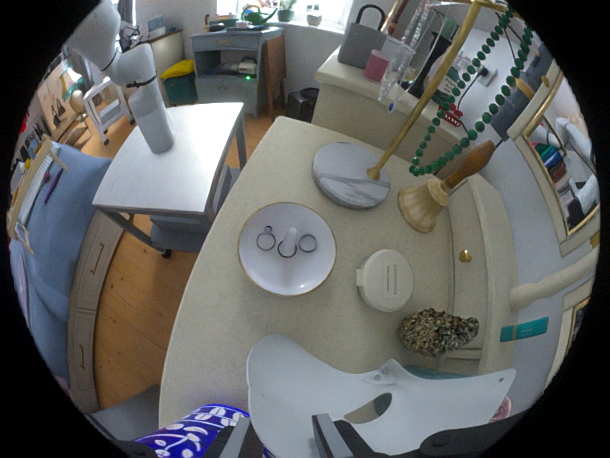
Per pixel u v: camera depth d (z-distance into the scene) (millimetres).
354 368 146
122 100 909
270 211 195
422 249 225
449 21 124
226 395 112
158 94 293
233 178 854
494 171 254
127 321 589
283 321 161
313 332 160
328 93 303
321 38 977
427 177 299
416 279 203
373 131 350
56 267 226
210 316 149
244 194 215
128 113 1073
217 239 185
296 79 1372
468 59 265
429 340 116
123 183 353
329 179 225
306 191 231
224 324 148
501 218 180
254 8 884
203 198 383
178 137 454
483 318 122
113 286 644
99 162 482
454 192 249
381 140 363
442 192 198
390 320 175
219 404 99
